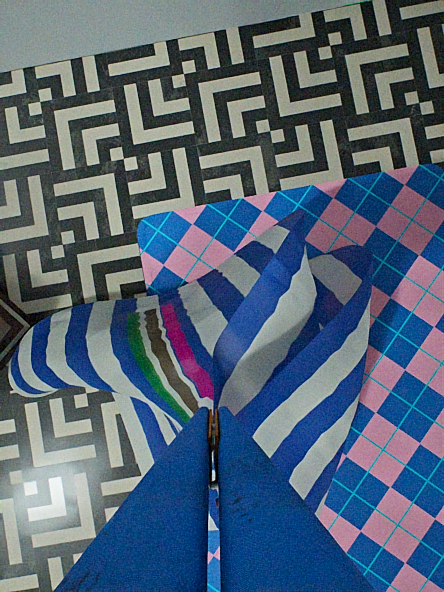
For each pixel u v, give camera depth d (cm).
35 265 32.3
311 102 32.2
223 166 32.2
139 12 29.5
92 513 31.2
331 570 6.8
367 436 30.5
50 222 32.4
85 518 31.2
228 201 31.8
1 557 31.2
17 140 32.8
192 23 31.5
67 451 31.5
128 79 32.8
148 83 32.7
